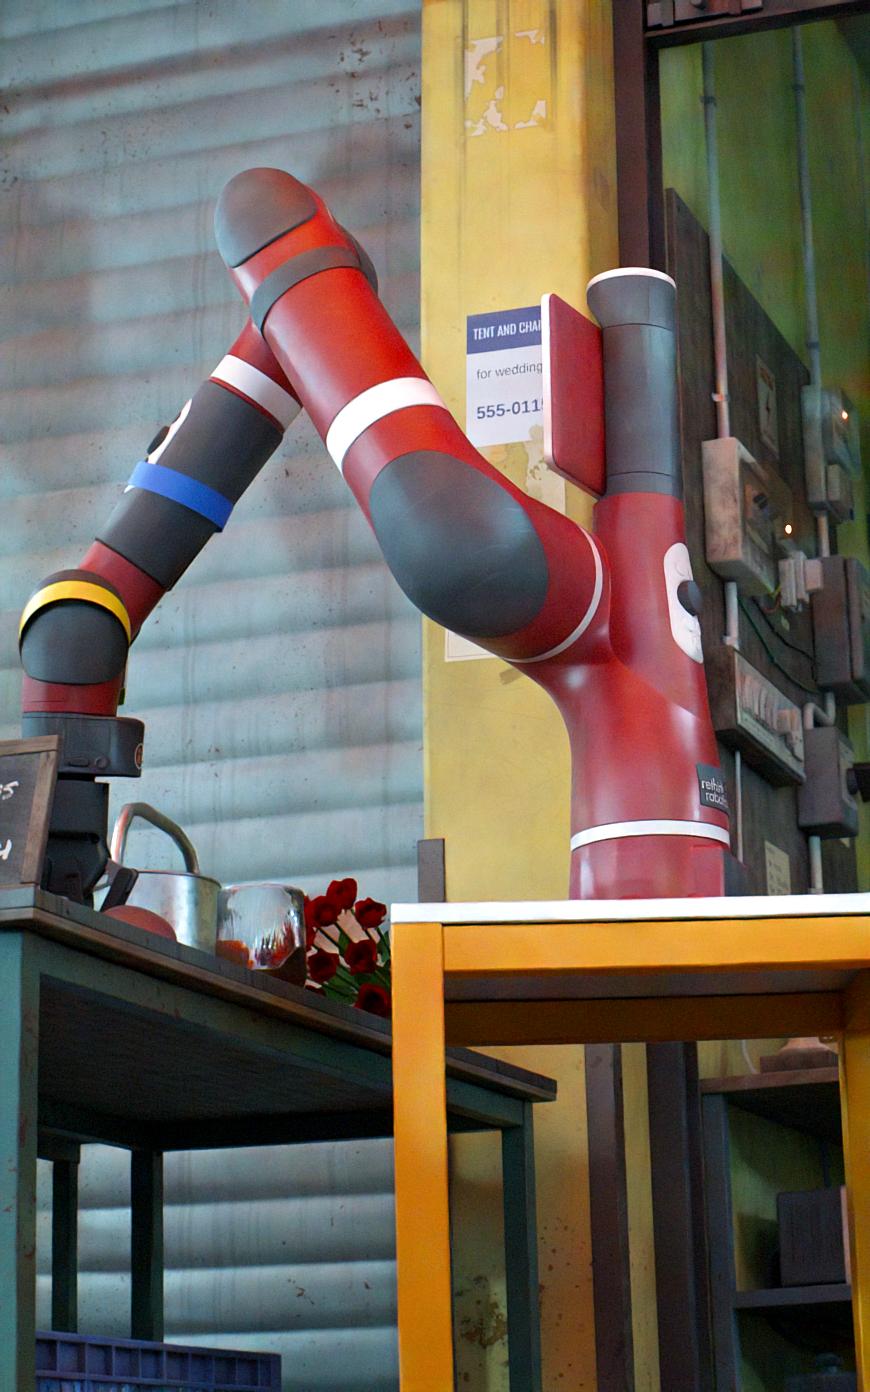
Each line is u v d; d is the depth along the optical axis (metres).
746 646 3.885
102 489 3.709
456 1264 3.048
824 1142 3.876
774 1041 3.760
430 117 3.599
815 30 5.011
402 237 3.735
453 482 2.370
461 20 3.642
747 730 3.664
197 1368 2.315
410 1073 2.147
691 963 2.215
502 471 3.392
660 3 3.734
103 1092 2.861
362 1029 2.575
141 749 2.463
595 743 2.435
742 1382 3.371
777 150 4.578
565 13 3.608
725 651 3.660
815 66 4.965
